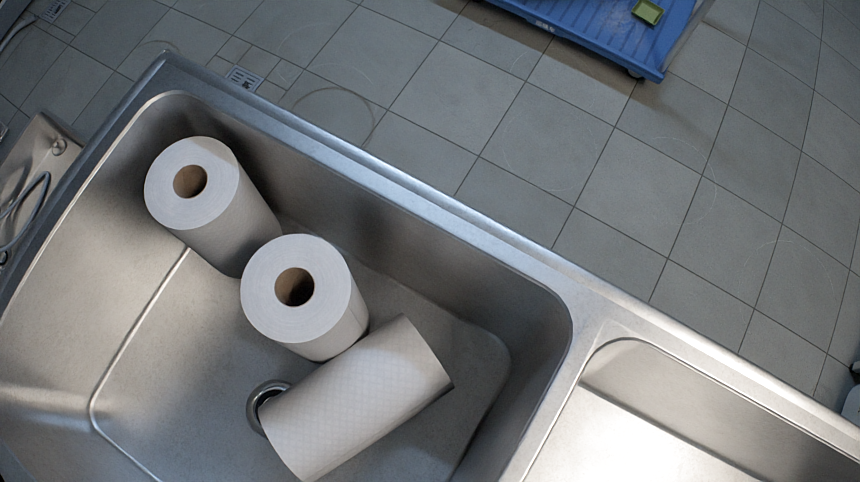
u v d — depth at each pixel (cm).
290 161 65.0
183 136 72.0
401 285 85.5
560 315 58.1
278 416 68.4
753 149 164.0
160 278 83.6
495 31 175.4
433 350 82.5
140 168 67.9
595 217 155.6
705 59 174.6
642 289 149.2
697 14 131.1
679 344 55.0
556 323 59.9
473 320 82.6
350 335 70.5
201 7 178.4
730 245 153.6
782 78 173.7
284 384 80.4
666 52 159.8
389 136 162.6
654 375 61.9
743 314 147.1
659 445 78.2
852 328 145.5
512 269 57.6
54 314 63.6
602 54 160.7
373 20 176.2
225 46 172.8
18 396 60.5
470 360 82.1
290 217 88.1
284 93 167.0
